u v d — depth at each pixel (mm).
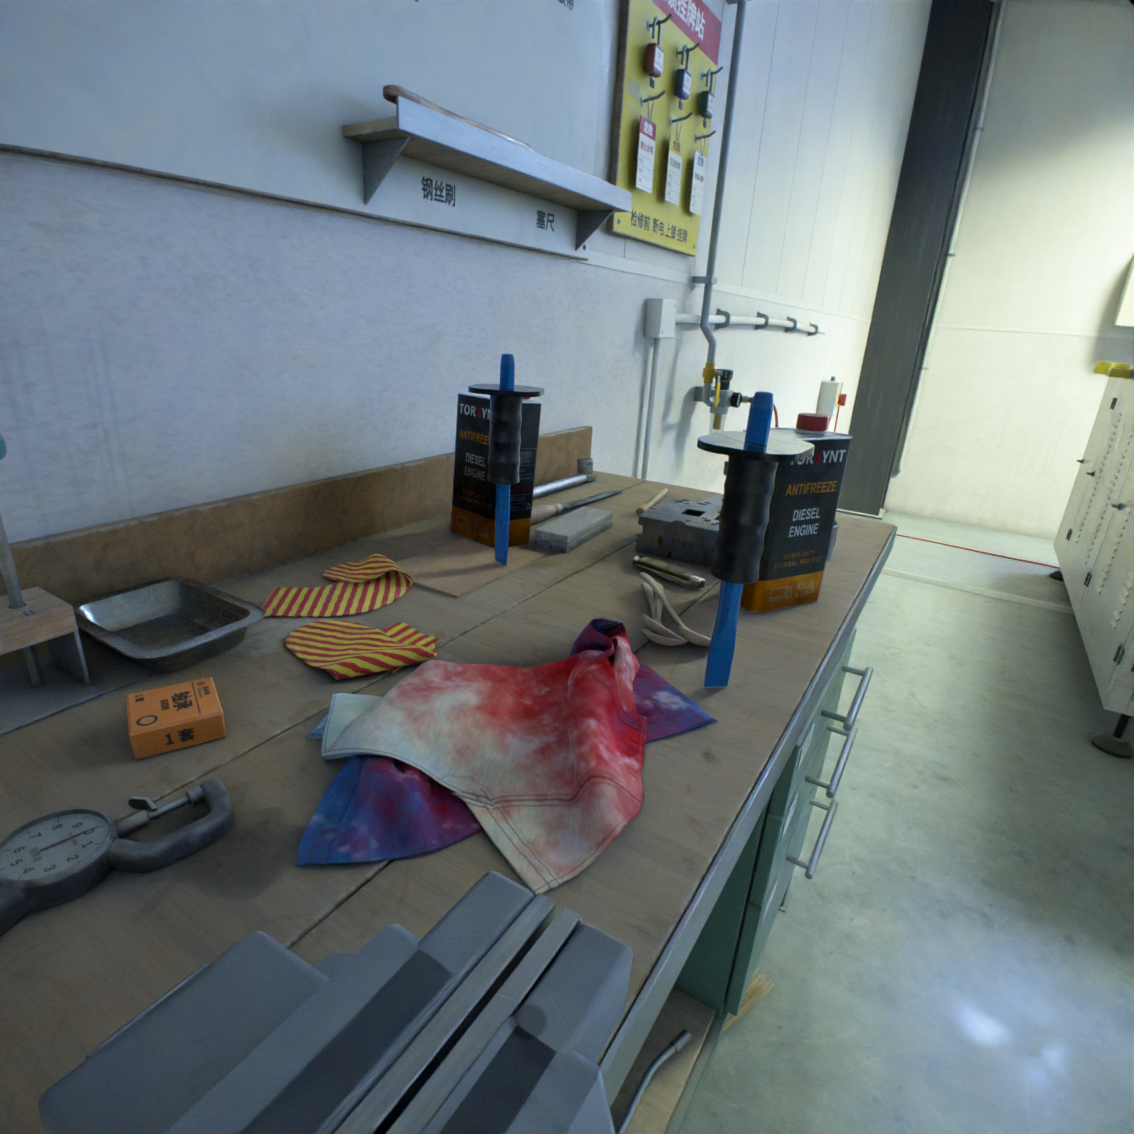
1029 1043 1118
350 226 783
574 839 389
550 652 616
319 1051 154
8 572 473
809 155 2253
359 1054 154
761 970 1236
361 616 667
